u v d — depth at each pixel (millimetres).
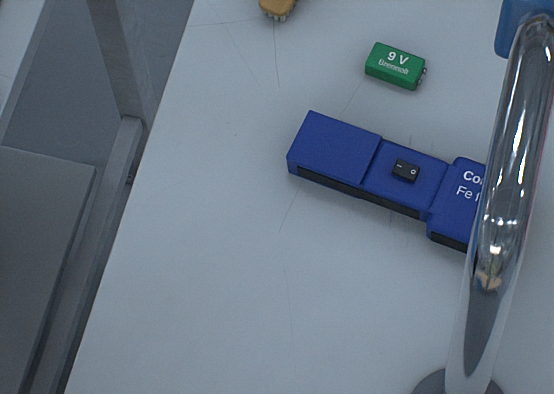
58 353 1866
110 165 1989
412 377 1171
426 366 1176
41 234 1921
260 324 1193
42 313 1870
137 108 1999
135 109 2003
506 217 855
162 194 1247
